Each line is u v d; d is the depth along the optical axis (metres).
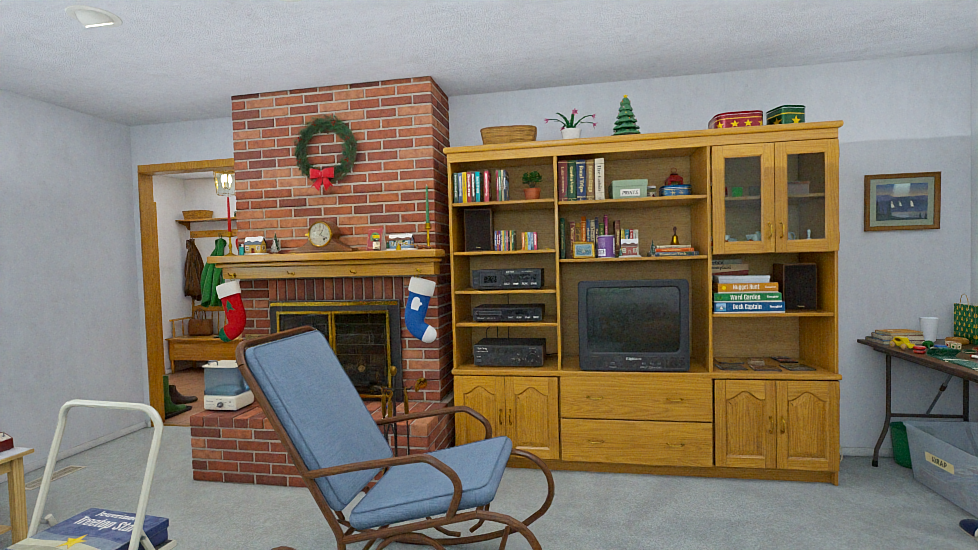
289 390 1.839
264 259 3.073
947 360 2.351
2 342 3.047
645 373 2.829
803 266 2.775
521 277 3.051
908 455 2.865
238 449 2.924
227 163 3.793
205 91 3.224
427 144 3.076
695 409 2.789
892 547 2.117
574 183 2.991
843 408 3.088
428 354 3.130
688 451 2.805
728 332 3.186
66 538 1.386
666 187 2.864
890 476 2.784
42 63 2.707
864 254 3.032
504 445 2.008
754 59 2.943
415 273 2.992
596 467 2.964
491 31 2.496
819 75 3.038
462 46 2.661
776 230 2.676
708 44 2.716
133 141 3.953
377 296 3.172
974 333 2.734
